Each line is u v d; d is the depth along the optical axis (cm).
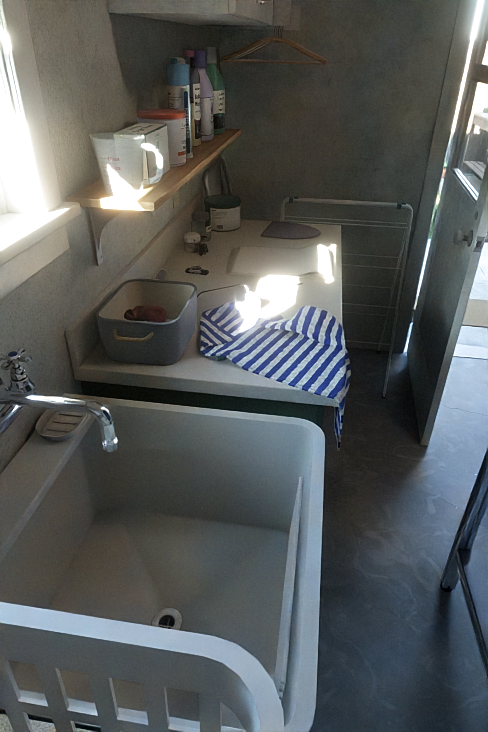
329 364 120.1
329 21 223.0
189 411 110.1
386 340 302.5
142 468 119.7
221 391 115.5
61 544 109.4
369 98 236.5
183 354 123.9
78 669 41.2
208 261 177.2
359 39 224.8
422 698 142.7
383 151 247.7
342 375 116.1
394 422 247.7
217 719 41.8
